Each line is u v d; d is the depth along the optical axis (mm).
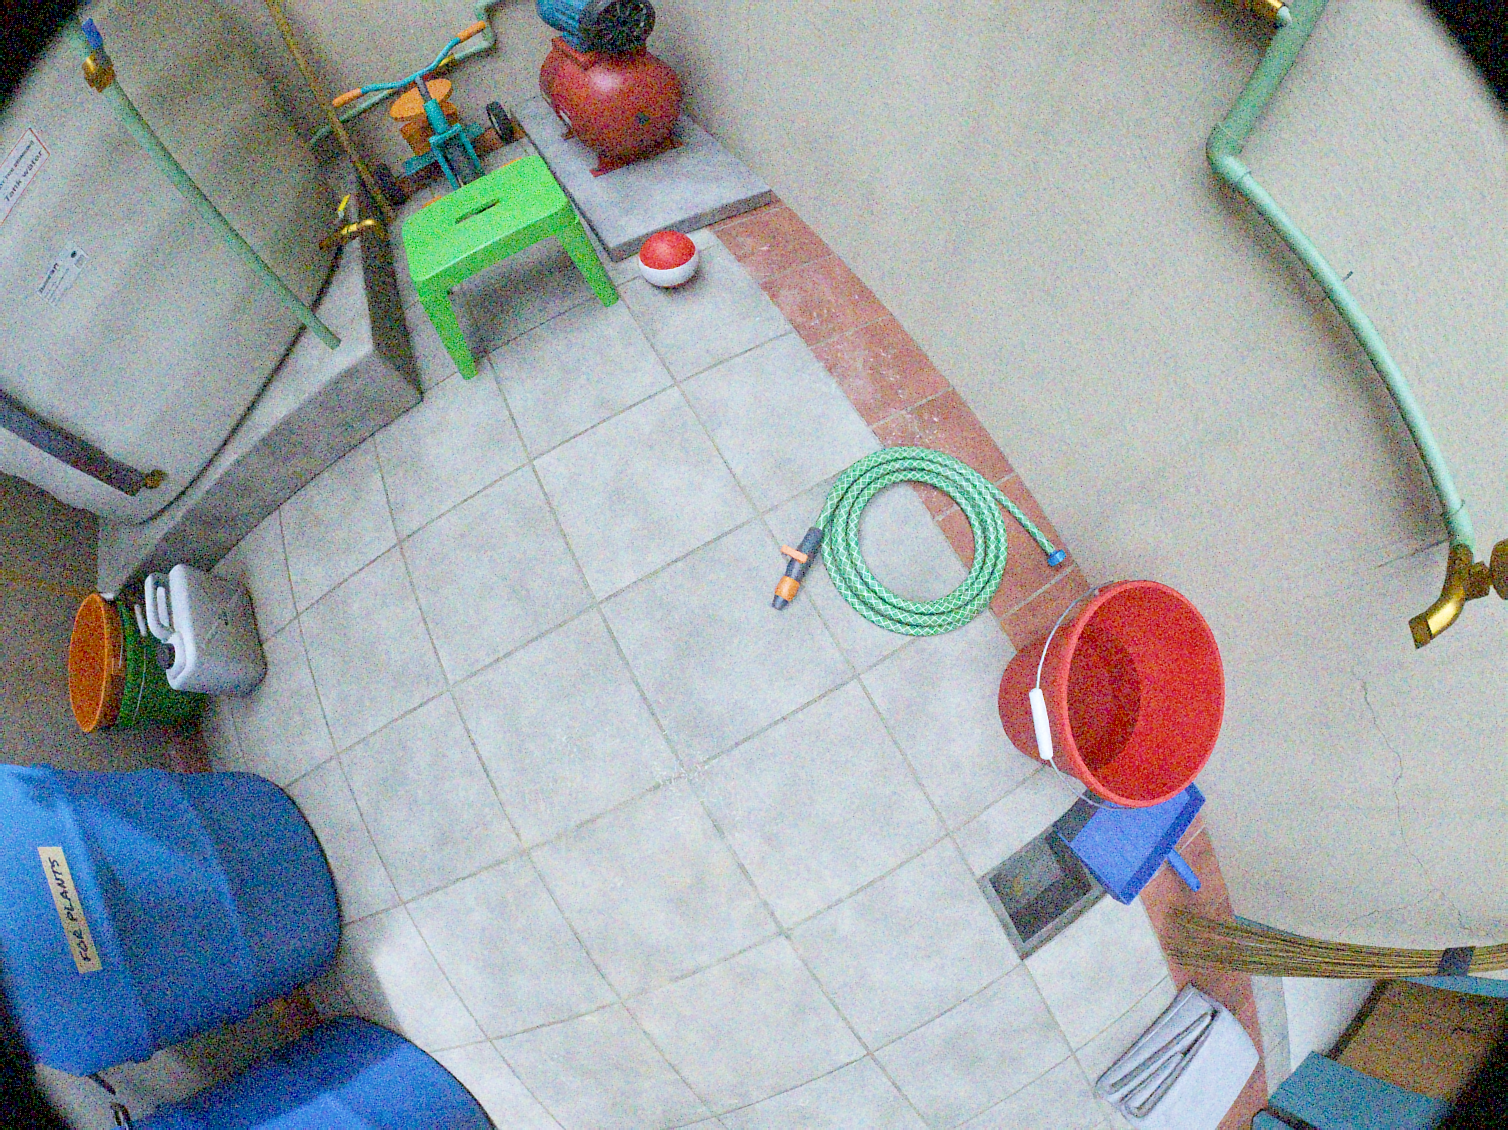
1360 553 323
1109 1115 560
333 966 665
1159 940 675
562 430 920
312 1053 457
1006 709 753
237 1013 380
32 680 374
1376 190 138
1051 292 598
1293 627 448
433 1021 651
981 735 787
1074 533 823
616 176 1039
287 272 669
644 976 695
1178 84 250
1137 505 653
